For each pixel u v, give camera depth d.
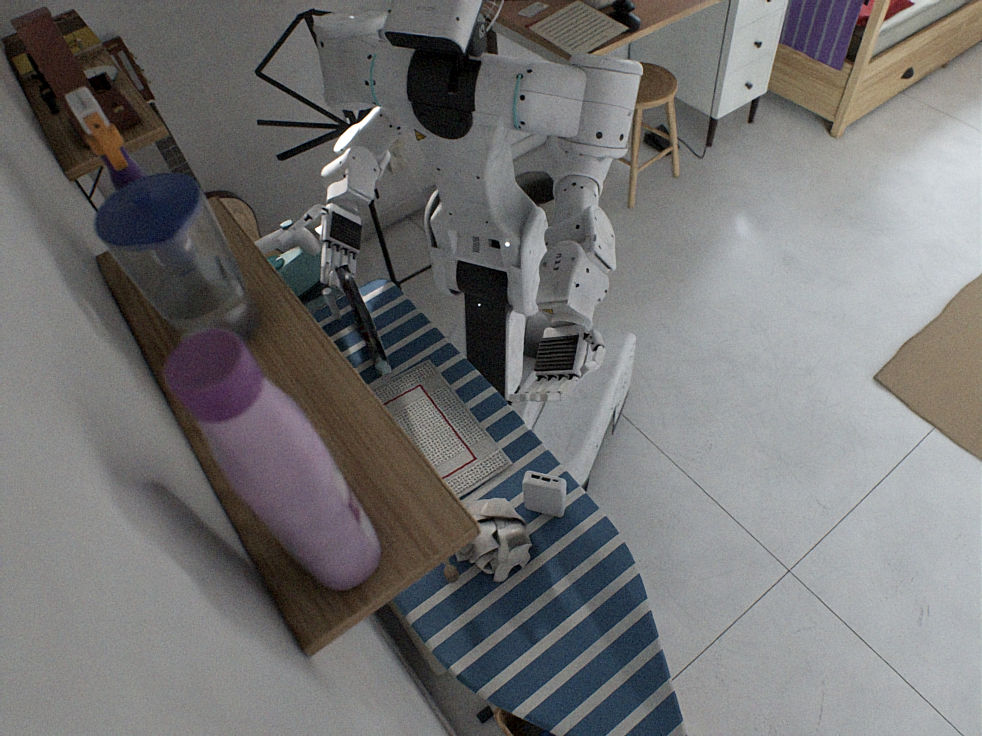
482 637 0.918
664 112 3.132
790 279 2.436
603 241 1.049
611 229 1.093
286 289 0.760
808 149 2.889
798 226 2.601
